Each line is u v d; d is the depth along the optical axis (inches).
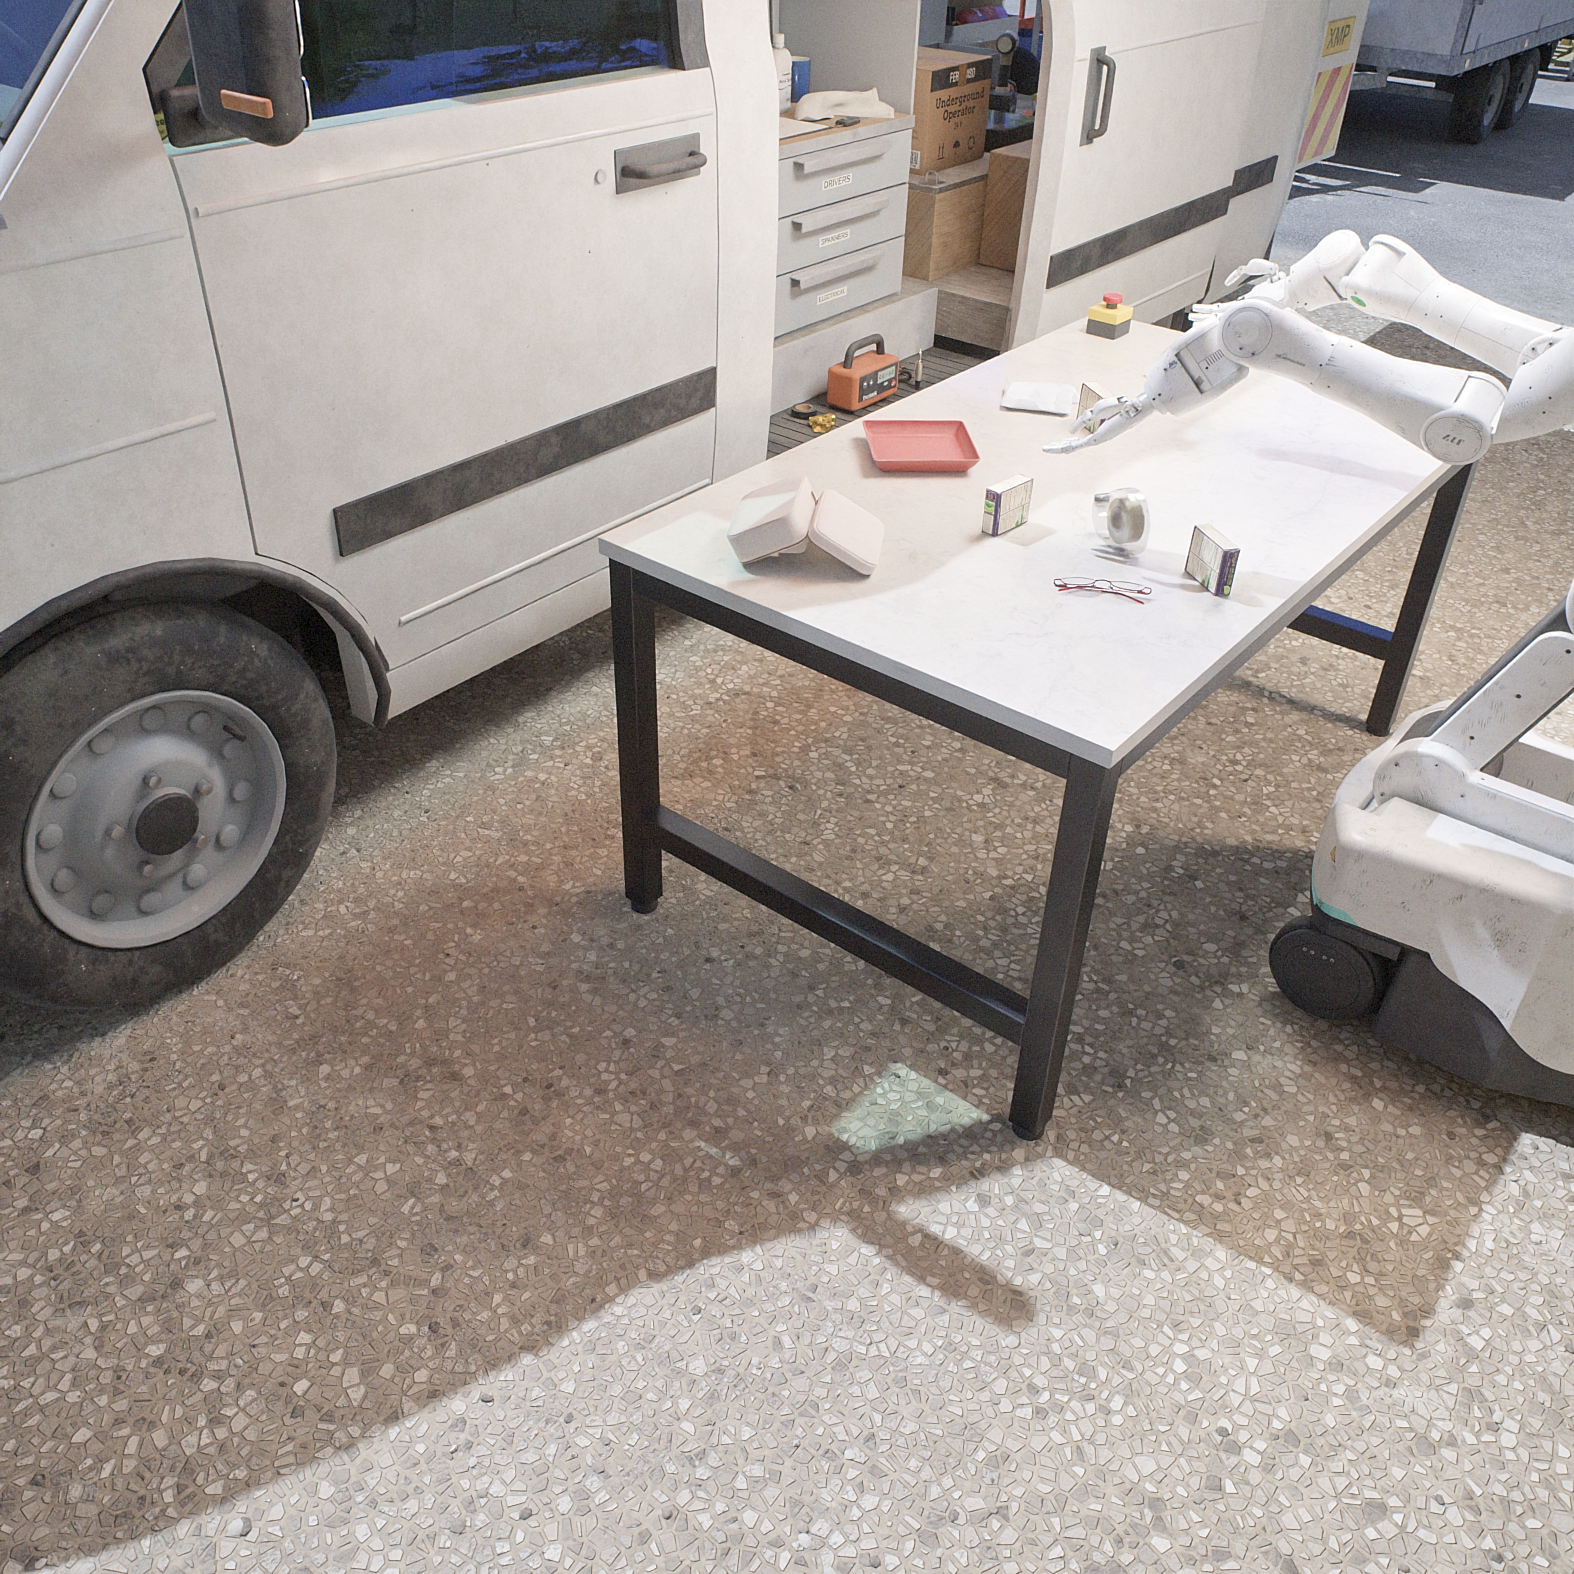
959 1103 86.53
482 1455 67.58
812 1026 91.51
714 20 95.76
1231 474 94.77
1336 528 88.26
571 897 101.28
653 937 98.06
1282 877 105.52
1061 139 129.60
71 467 71.61
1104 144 135.33
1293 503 91.19
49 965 82.31
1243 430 101.39
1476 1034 85.08
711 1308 74.45
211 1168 80.88
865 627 76.17
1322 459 97.40
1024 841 108.20
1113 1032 91.85
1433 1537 65.67
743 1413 69.72
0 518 69.91
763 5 98.92
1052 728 68.86
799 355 135.19
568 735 118.25
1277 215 187.14
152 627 80.18
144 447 74.16
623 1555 63.97
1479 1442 69.55
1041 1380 71.63
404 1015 91.24
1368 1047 91.40
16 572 71.64
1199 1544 65.11
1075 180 133.64
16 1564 62.83
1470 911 82.81
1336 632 119.93
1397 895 84.61
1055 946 75.69
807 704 123.29
